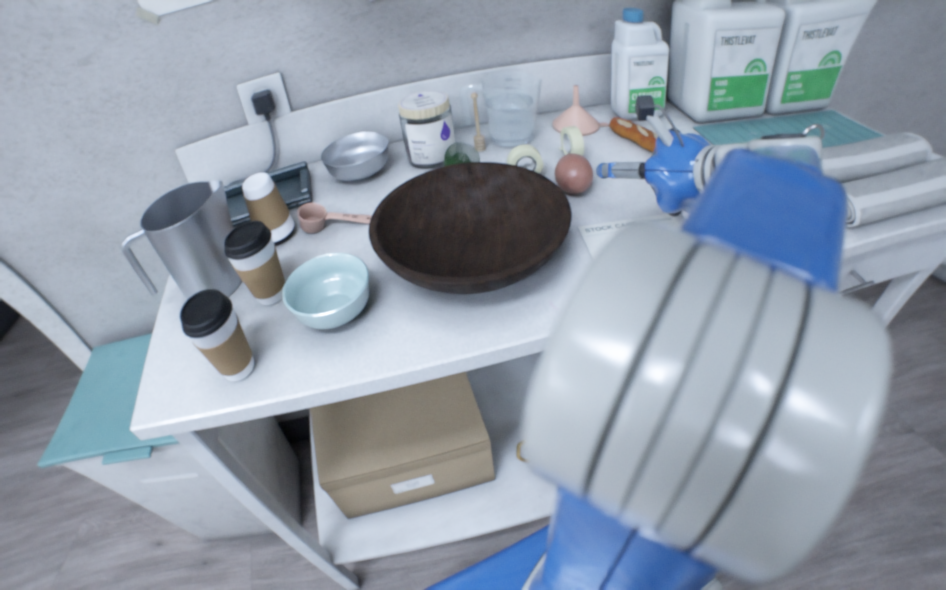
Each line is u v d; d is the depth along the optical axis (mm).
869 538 1089
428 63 871
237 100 821
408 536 1058
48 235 872
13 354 1947
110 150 802
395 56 847
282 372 572
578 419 133
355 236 745
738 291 126
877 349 105
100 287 987
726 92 859
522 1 824
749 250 160
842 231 172
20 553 1294
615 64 872
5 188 794
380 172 872
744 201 182
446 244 689
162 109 786
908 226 639
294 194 837
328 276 655
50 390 1761
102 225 894
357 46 817
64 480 1451
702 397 116
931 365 1424
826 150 740
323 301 643
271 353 595
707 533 121
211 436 651
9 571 1264
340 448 1018
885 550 1069
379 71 859
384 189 830
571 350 134
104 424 892
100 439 865
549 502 1086
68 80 707
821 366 106
